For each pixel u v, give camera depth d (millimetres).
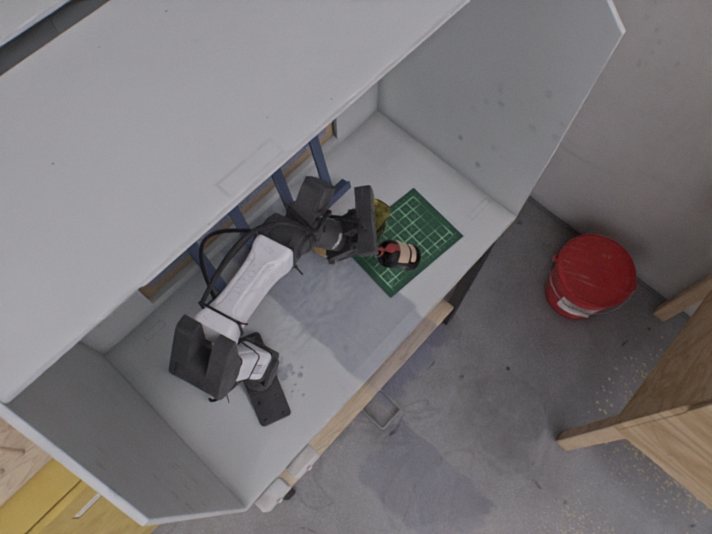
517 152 1225
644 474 2040
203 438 1206
